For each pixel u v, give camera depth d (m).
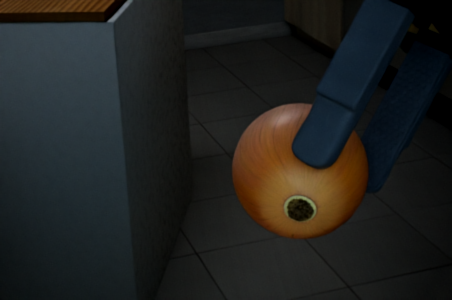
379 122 0.566
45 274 2.131
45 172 2.037
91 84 1.942
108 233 2.060
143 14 2.147
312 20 4.033
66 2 1.975
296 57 4.068
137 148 2.099
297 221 0.509
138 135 2.108
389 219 2.607
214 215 2.700
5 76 1.974
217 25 4.291
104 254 2.082
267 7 4.332
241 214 2.695
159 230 2.347
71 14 1.896
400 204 2.691
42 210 2.073
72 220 2.067
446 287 2.261
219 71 3.954
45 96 1.972
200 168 3.020
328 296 2.257
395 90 0.566
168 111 2.448
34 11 1.918
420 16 0.563
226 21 4.297
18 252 2.125
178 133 2.592
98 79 1.935
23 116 1.999
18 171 2.050
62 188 2.043
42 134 2.006
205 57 4.155
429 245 2.457
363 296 2.247
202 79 3.868
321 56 4.058
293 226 0.515
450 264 2.362
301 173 0.502
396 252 2.434
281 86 3.722
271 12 4.345
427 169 2.901
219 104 3.573
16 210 2.086
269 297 2.270
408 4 0.476
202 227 2.635
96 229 2.063
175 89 2.542
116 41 1.904
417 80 0.561
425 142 3.100
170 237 2.490
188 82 3.843
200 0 4.229
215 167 3.020
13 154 2.037
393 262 2.387
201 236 2.585
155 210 2.297
